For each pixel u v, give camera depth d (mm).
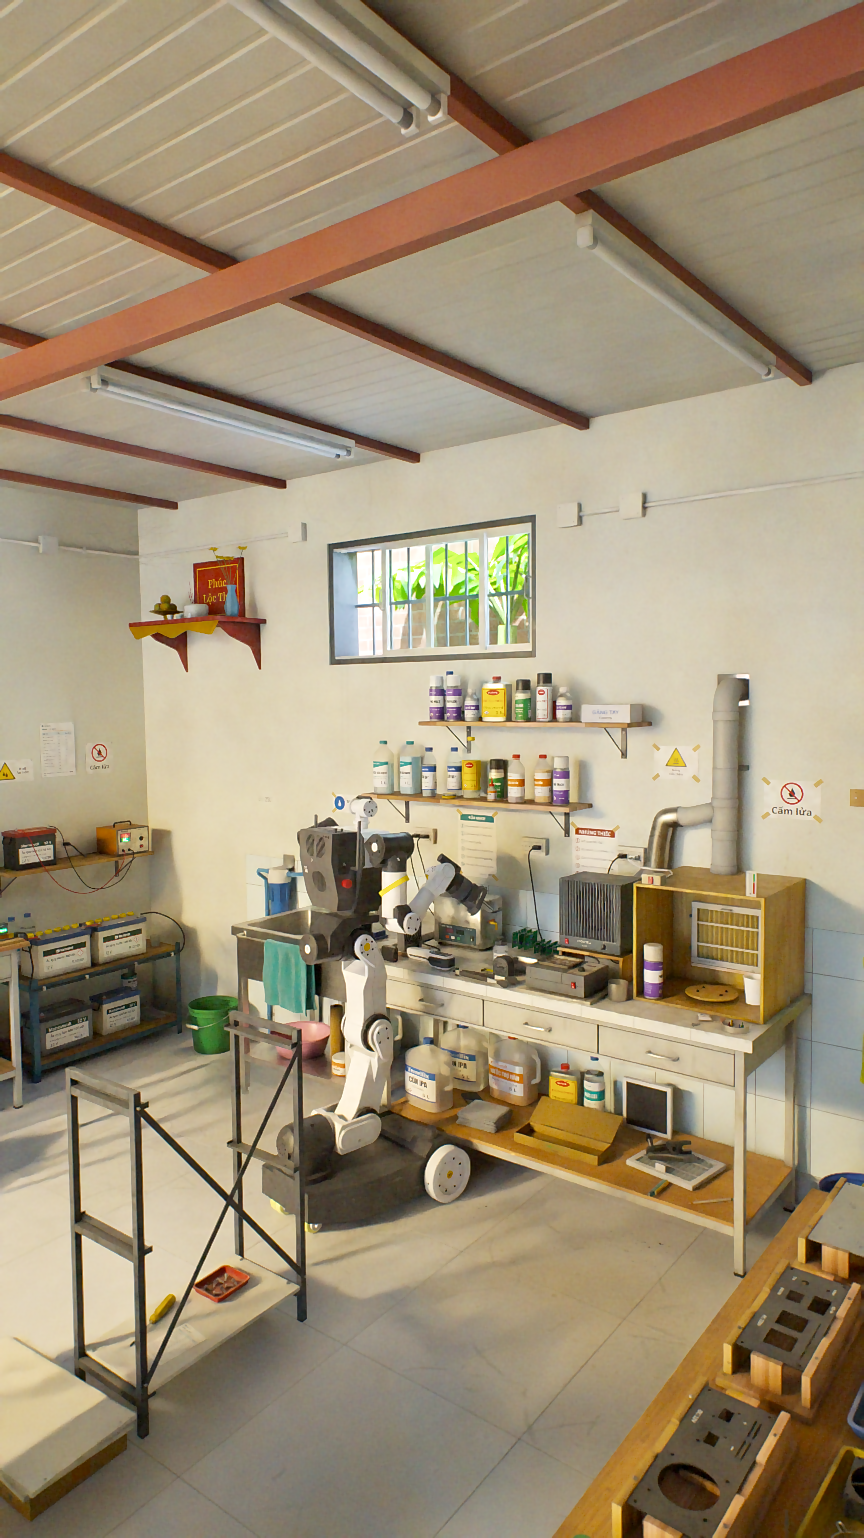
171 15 1625
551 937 4245
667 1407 1460
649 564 3863
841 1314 1582
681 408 3745
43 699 5358
